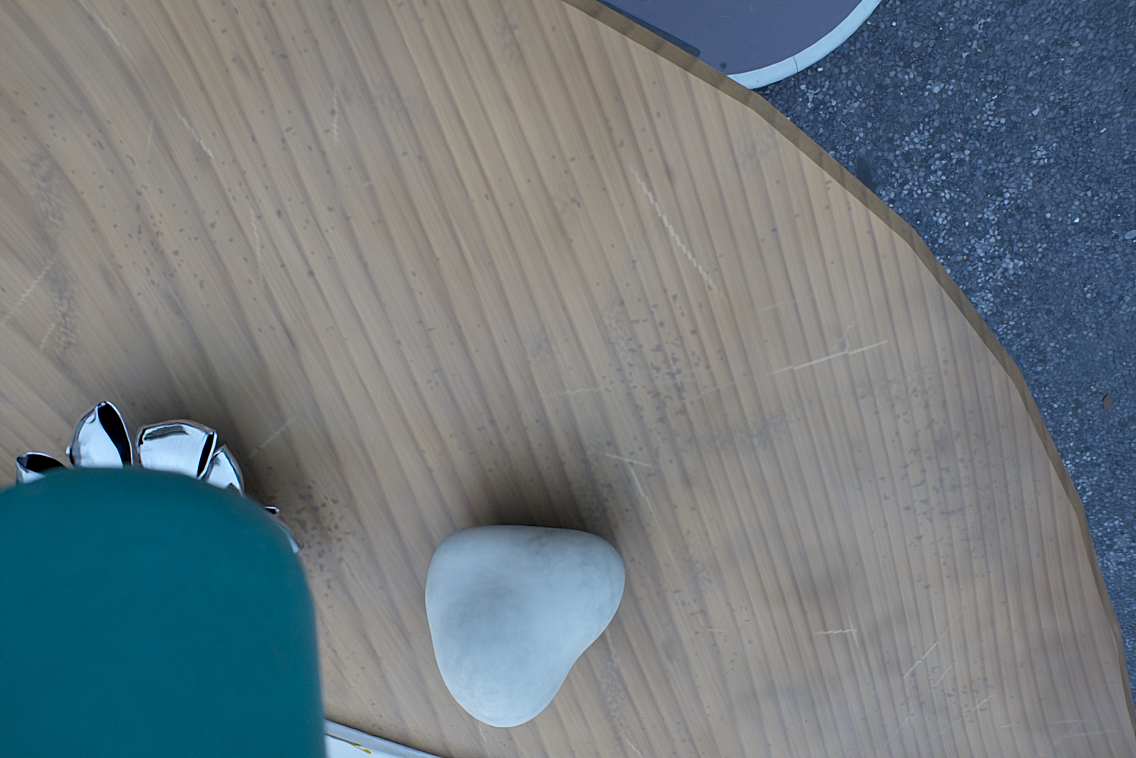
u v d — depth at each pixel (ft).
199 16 0.530
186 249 0.610
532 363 0.627
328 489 0.701
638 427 0.645
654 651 0.753
